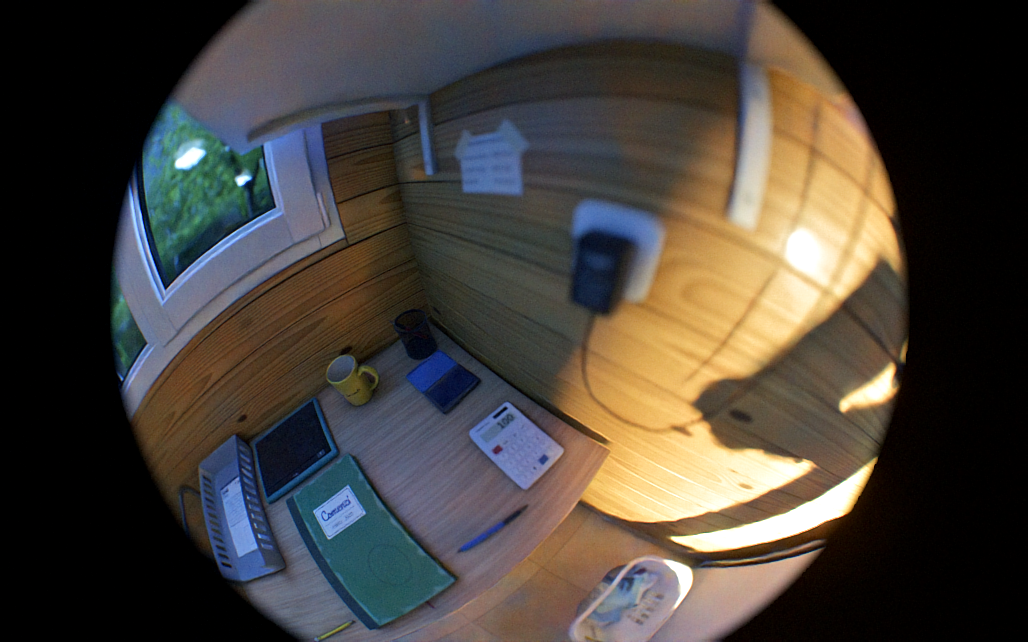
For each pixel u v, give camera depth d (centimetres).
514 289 33.5
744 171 8.2
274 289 29.7
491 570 17.8
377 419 39.4
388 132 35.3
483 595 37.9
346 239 39.5
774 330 10.8
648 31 6.0
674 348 19.8
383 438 36.1
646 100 10.9
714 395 17.6
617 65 10.3
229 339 22.2
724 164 9.6
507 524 24.5
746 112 5.6
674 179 13.2
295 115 12.6
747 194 8.7
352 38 5.4
